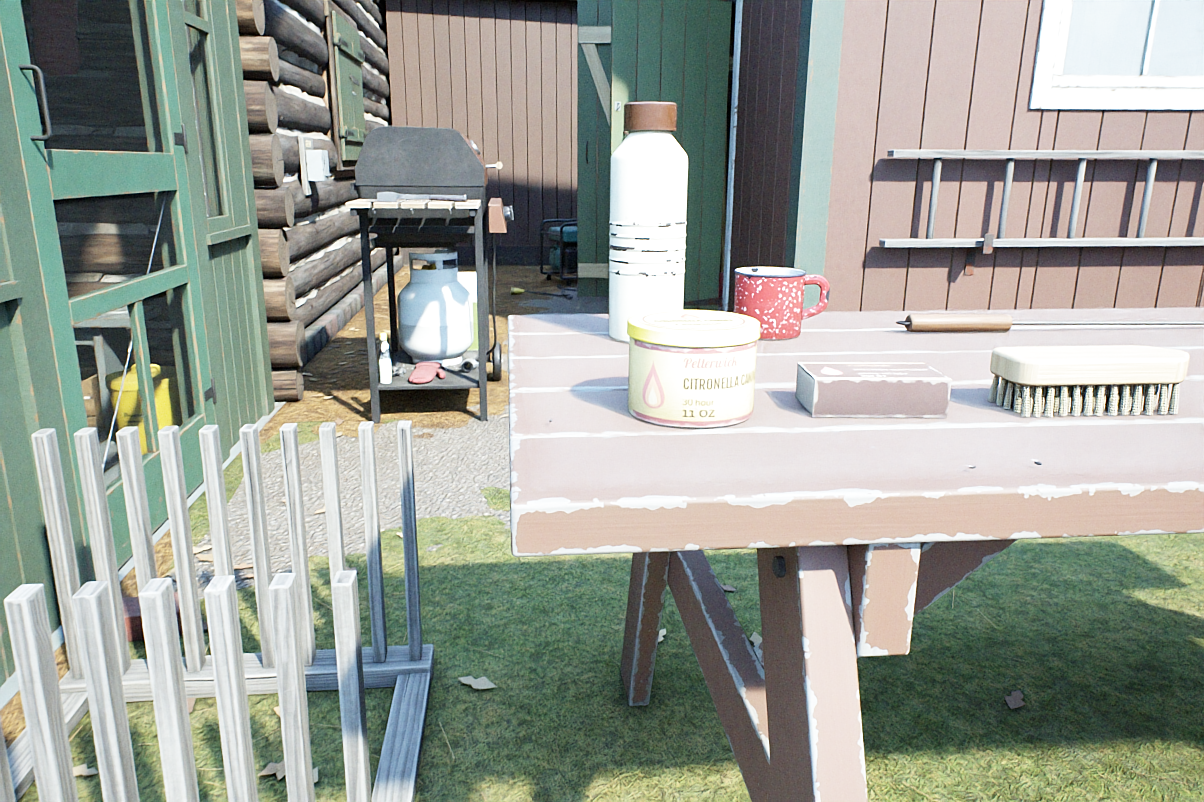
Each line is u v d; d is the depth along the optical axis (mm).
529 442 673
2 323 1665
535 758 1451
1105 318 1249
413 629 1640
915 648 1792
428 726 1531
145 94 2515
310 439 3099
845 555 630
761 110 4132
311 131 4876
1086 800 1373
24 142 1718
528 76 7961
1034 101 3575
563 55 7946
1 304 1664
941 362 959
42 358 1763
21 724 1537
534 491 573
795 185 3617
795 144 3608
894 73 3501
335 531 1574
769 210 4033
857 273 3700
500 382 3918
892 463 633
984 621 1902
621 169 1000
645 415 725
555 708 1584
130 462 1503
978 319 1119
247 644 1787
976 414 762
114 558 1575
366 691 1631
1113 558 2216
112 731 978
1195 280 3868
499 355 3859
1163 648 1807
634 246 1012
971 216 3687
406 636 1819
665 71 4430
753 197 4290
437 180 3127
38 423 1743
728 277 4787
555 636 1823
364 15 6622
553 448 659
